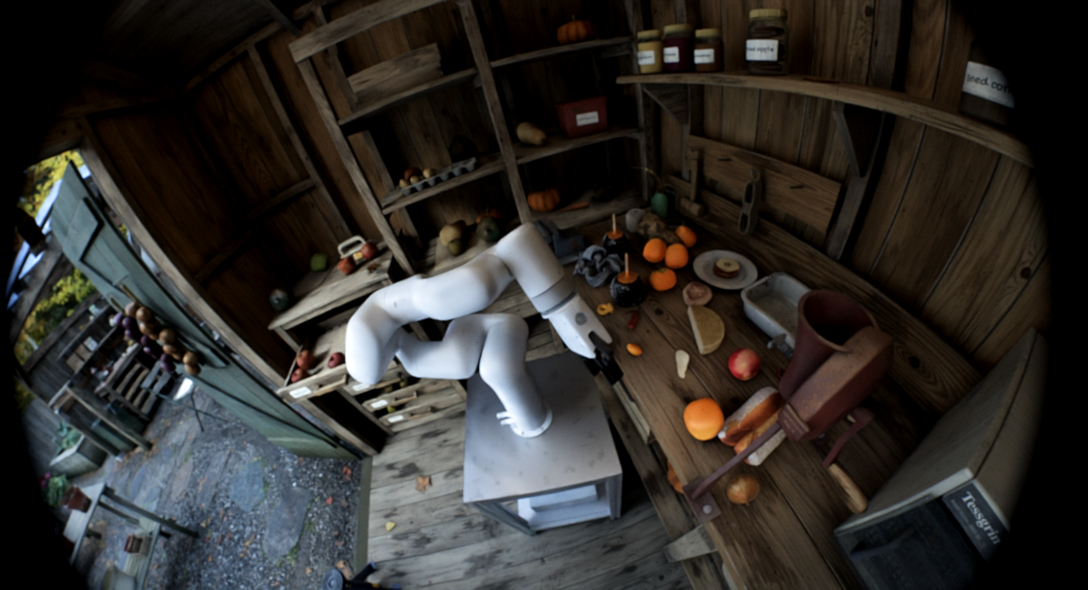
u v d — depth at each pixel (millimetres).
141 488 1582
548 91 1214
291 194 1112
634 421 1151
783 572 286
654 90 735
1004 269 183
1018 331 167
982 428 127
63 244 460
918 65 215
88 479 1737
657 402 561
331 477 1507
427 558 1103
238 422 2037
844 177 459
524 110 1245
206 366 920
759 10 337
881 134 316
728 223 816
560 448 723
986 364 231
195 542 1188
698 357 609
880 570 195
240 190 1055
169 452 1900
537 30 1035
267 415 1191
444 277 434
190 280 719
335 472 1533
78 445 1645
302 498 1412
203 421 2156
